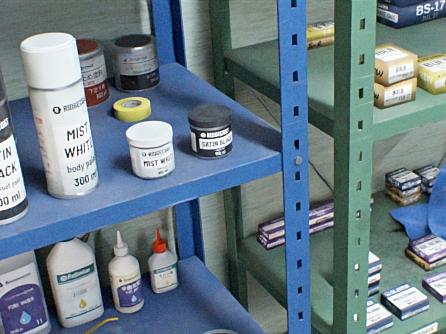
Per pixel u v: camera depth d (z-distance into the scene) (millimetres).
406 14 1458
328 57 1346
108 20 1300
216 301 1434
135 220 1491
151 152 962
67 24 1269
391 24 1472
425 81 1181
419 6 1466
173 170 1002
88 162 943
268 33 1466
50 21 1253
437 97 1162
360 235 1161
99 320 1404
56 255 1323
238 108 1170
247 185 1591
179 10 1301
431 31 1439
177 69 1338
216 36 1372
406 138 1761
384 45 1168
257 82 1293
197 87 1257
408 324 1344
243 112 1156
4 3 1206
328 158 1670
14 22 1226
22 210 915
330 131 1125
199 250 1552
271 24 1461
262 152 1033
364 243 1173
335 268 1213
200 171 995
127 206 944
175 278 1466
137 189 962
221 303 1427
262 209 1637
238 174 1008
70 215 915
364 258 1186
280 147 1043
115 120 1157
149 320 1396
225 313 1401
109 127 1136
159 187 963
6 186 886
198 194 989
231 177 1004
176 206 1504
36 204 944
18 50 1247
